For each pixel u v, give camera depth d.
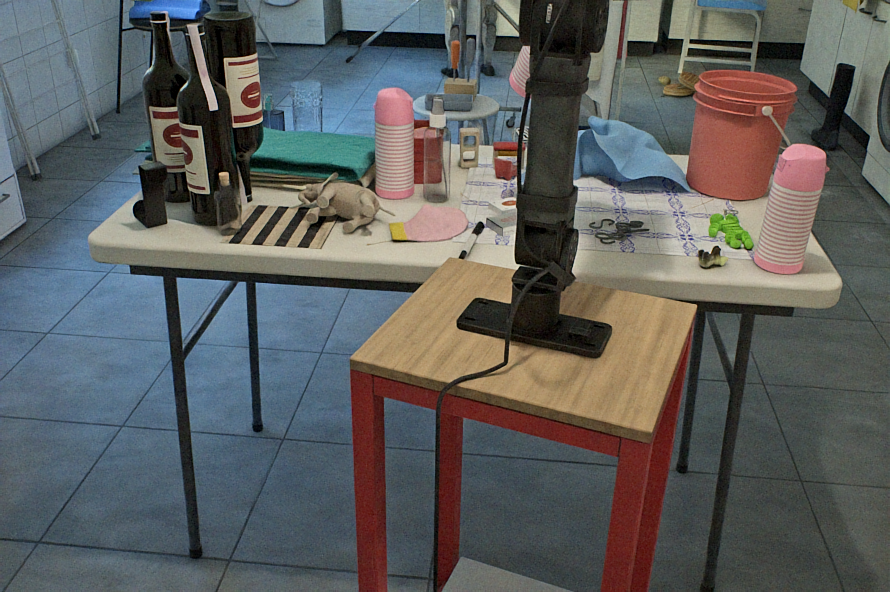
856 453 2.166
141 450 2.135
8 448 2.134
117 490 2.005
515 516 1.948
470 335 1.112
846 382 2.448
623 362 1.060
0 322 2.673
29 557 1.818
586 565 1.821
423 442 2.179
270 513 1.945
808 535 1.909
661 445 1.276
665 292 1.350
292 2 5.962
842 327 2.722
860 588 1.776
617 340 1.106
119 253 1.424
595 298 1.205
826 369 2.506
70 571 1.786
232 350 2.549
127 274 2.972
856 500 2.012
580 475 2.077
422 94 5.057
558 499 2.000
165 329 2.650
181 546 1.852
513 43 6.054
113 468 2.074
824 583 1.787
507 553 1.848
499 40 6.055
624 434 0.952
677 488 2.040
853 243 3.288
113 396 2.335
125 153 4.069
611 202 1.601
